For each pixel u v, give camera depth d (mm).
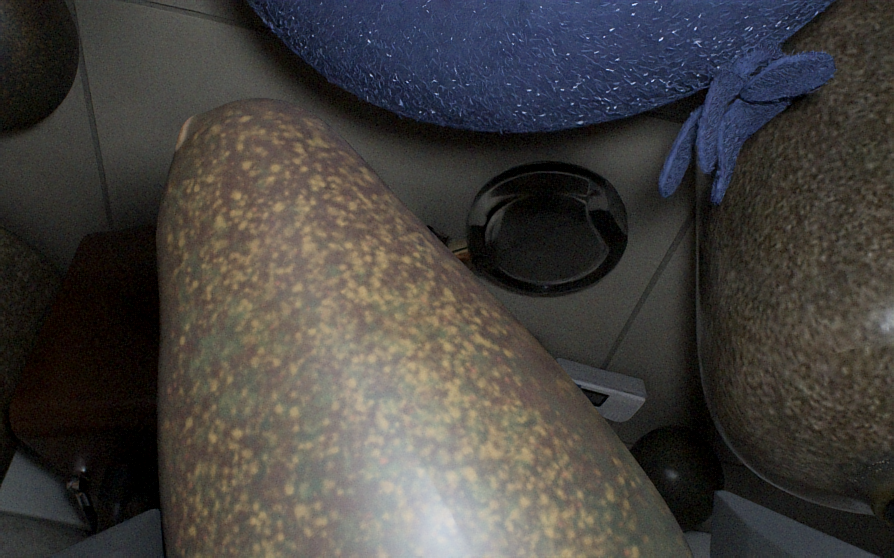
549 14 222
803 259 293
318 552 112
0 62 399
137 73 478
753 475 723
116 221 577
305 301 123
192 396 125
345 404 117
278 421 118
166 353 131
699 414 664
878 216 285
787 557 105
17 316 576
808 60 231
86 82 488
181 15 445
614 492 123
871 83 314
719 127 246
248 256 127
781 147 323
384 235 131
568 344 617
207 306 127
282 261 125
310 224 128
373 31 241
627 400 632
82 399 482
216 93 482
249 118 138
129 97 492
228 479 119
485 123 272
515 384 124
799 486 328
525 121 269
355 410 117
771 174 321
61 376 496
